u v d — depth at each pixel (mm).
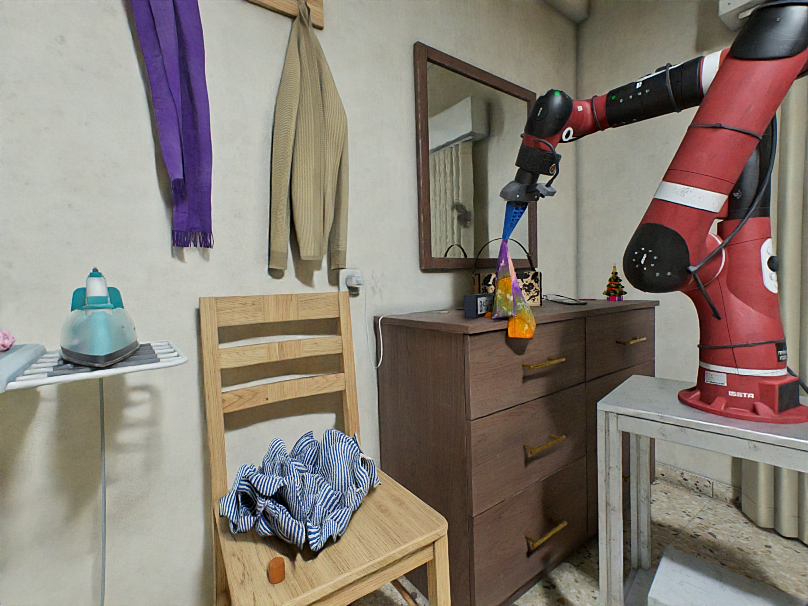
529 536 1129
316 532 710
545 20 1878
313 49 1069
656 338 1819
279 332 1141
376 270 1338
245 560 731
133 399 936
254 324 1098
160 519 976
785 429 701
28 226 822
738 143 635
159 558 978
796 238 1344
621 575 883
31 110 821
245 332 1084
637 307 1516
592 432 1355
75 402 873
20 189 814
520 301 1048
